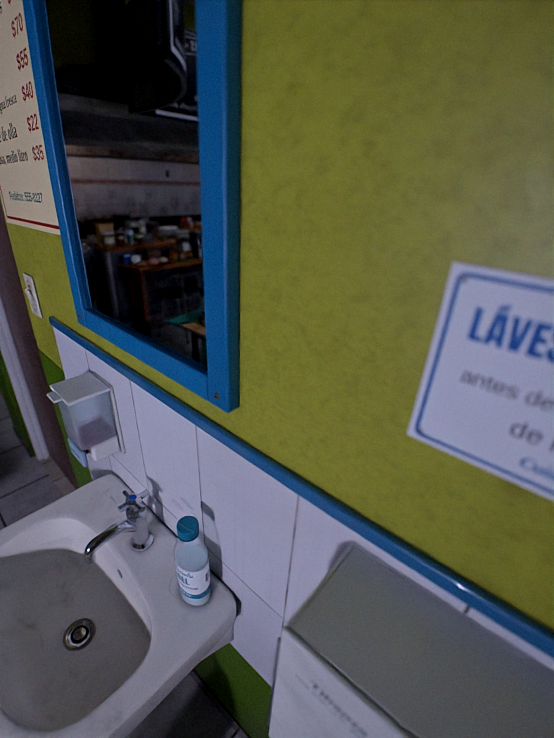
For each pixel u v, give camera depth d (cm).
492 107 19.6
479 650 28.6
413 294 26.5
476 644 29.1
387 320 28.6
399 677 26.9
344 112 25.4
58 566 80.2
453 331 25.1
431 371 27.1
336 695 27.6
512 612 28.2
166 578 67.3
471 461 27.2
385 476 33.8
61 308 82.4
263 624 61.8
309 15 24.6
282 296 35.3
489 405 25.0
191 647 56.7
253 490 49.1
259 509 49.7
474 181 21.5
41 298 91.1
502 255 21.8
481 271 22.7
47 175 63.8
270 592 55.9
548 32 16.8
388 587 33.8
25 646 65.9
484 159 20.8
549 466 23.4
